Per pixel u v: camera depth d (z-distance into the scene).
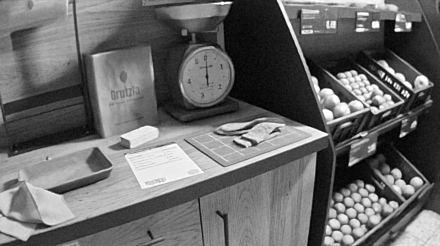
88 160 0.852
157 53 1.201
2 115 0.876
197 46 1.045
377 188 1.592
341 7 1.210
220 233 0.851
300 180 0.965
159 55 1.208
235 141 0.907
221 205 0.822
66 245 0.622
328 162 1.021
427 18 1.606
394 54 1.762
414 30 1.703
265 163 0.827
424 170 1.874
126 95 1.011
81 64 0.982
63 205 0.649
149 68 1.023
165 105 1.187
